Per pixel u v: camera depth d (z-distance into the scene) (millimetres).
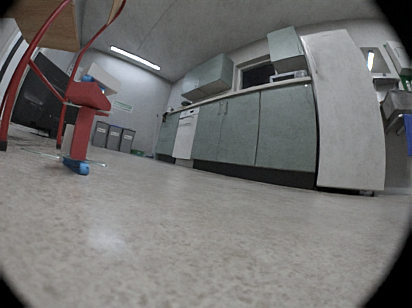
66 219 67
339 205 238
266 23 1532
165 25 2006
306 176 807
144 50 2791
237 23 1730
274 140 1012
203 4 1465
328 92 668
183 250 82
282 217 176
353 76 478
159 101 3984
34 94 529
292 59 1201
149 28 2083
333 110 638
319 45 687
